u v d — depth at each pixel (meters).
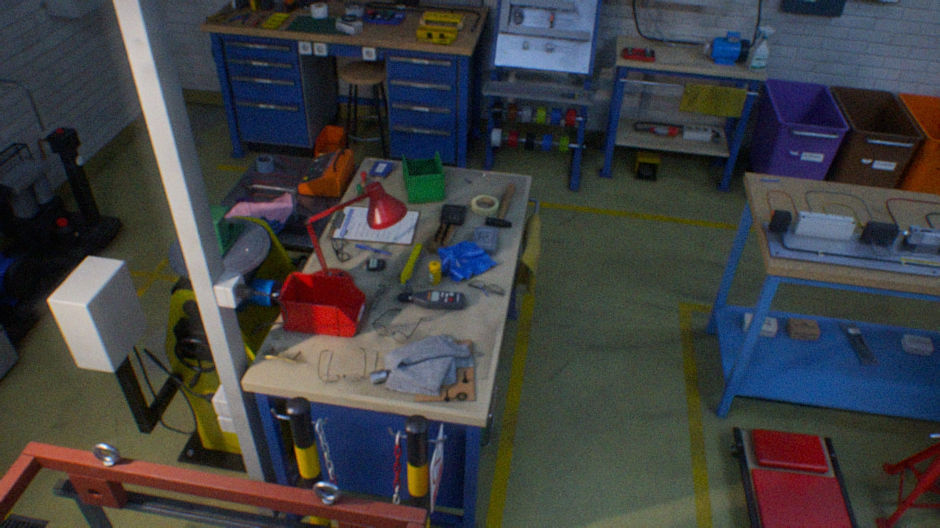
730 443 3.008
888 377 3.087
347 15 4.090
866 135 3.948
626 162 4.788
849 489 2.845
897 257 2.587
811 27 4.244
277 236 2.776
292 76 4.279
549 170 4.674
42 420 2.974
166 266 3.787
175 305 2.330
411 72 4.142
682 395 3.208
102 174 4.466
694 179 4.650
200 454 2.862
